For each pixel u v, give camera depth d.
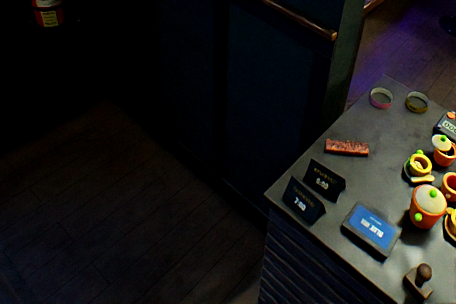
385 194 0.942
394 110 1.176
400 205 0.924
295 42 1.190
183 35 1.536
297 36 1.165
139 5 1.649
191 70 1.595
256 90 1.390
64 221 1.637
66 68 1.931
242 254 1.639
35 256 1.518
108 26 1.890
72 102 2.027
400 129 1.118
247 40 1.319
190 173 1.900
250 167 1.600
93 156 1.894
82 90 2.055
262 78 1.346
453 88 2.721
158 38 1.656
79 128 2.008
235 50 1.377
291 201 0.882
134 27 1.743
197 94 1.636
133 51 1.832
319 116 1.236
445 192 0.946
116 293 1.461
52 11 1.624
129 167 1.877
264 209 1.656
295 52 1.206
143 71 1.847
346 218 0.860
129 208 1.721
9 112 1.791
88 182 1.787
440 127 1.109
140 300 1.455
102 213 1.686
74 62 1.952
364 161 1.010
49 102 1.931
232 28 1.343
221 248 1.645
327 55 1.123
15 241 1.549
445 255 0.845
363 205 0.891
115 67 2.013
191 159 1.868
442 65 2.916
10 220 1.608
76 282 1.470
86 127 2.019
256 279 1.571
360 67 2.751
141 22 1.691
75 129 1.999
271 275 1.047
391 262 0.815
